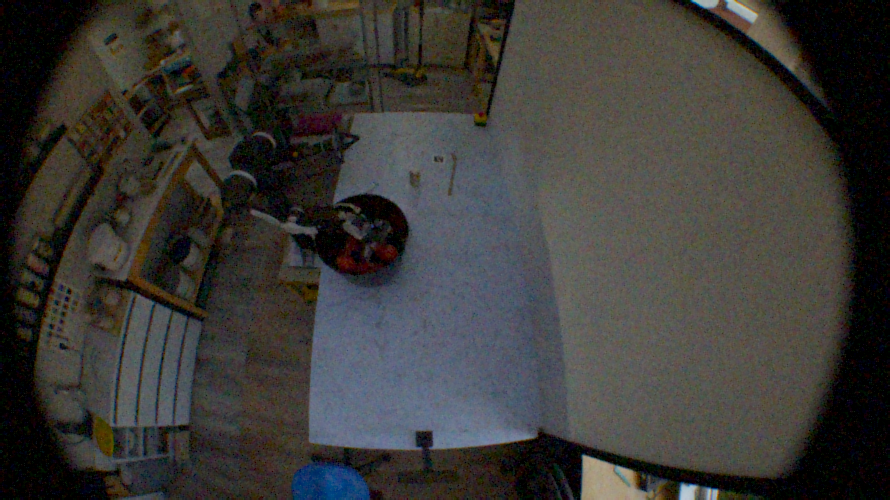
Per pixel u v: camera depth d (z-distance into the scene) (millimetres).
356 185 1286
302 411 1423
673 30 258
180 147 1283
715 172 264
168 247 1547
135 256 965
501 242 1180
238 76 1895
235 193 683
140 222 1007
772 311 168
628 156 473
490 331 1001
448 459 1352
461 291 1070
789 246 147
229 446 1232
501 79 1276
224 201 669
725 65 189
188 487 995
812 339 99
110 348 770
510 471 1244
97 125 746
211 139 2543
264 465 1216
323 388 869
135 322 941
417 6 2609
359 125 1504
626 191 494
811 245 113
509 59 1119
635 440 389
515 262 1139
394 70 3043
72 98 485
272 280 1806
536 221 990
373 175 1319
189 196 1844
